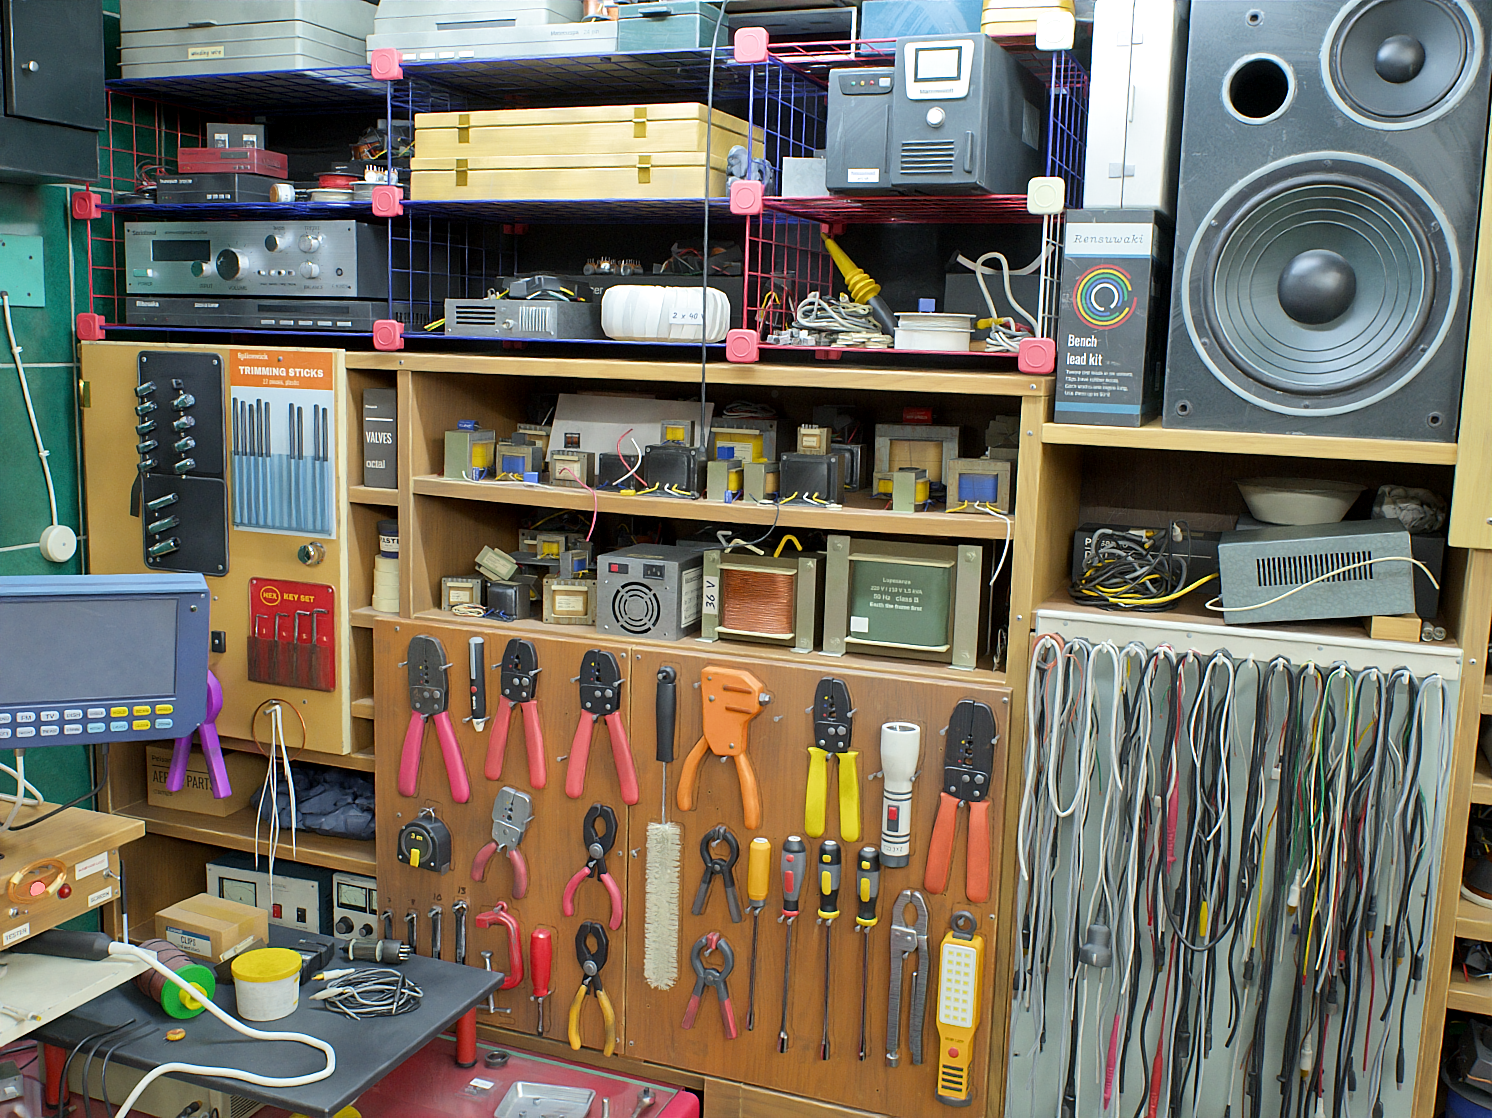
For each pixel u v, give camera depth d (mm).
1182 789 1652
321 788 2253
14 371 2110
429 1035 1837
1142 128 1612
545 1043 2055
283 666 2104
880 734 1781
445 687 1994
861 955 1830
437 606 2097
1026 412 1683
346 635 2074
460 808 2027
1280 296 1612
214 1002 1895
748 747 1850
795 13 1825
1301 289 1591
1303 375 1593
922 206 1790
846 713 1779
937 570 1783
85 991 1683
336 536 2042
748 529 2099
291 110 2419
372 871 2127
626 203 1908
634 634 1931
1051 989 1742
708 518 1853
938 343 1743
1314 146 1549
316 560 2061
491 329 1960
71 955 1750
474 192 1930
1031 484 1692
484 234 2186
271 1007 1847
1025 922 1726
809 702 1810
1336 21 1522
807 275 2127
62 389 2196
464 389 2116
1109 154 1629
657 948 1918
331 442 2022
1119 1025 1669
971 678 1753
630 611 1929
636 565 1916
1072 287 1653
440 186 1947
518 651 1941
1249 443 1595
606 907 1960
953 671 1785
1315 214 1577
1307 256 1592
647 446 1927
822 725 1791
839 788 1797
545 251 2279
